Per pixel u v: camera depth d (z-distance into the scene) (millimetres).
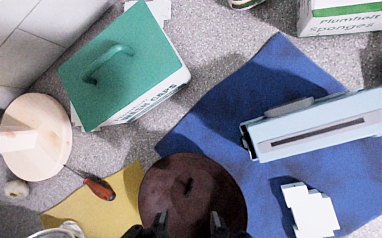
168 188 360
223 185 326
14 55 376
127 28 265
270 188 316
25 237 467
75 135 428
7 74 403
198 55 353
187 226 347
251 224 324
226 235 182
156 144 372
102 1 385
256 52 325
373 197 278
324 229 280
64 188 435
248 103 327
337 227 276
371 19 242
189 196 351
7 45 352
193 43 355
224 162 336
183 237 336
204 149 347
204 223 343
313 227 284
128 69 264
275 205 314
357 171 284
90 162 416
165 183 355
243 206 283
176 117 363
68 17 373
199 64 352
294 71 308
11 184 431
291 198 291
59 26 378
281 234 311
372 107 177
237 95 332
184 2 361
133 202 386
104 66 275
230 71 337
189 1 358
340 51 292
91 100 281
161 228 189
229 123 335
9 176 484
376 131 176
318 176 297
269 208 316
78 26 402
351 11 230
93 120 280
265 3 322
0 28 322
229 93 335
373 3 224
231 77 335
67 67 294
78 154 426
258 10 325
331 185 293
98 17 411
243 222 284
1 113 488
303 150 192
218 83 341
